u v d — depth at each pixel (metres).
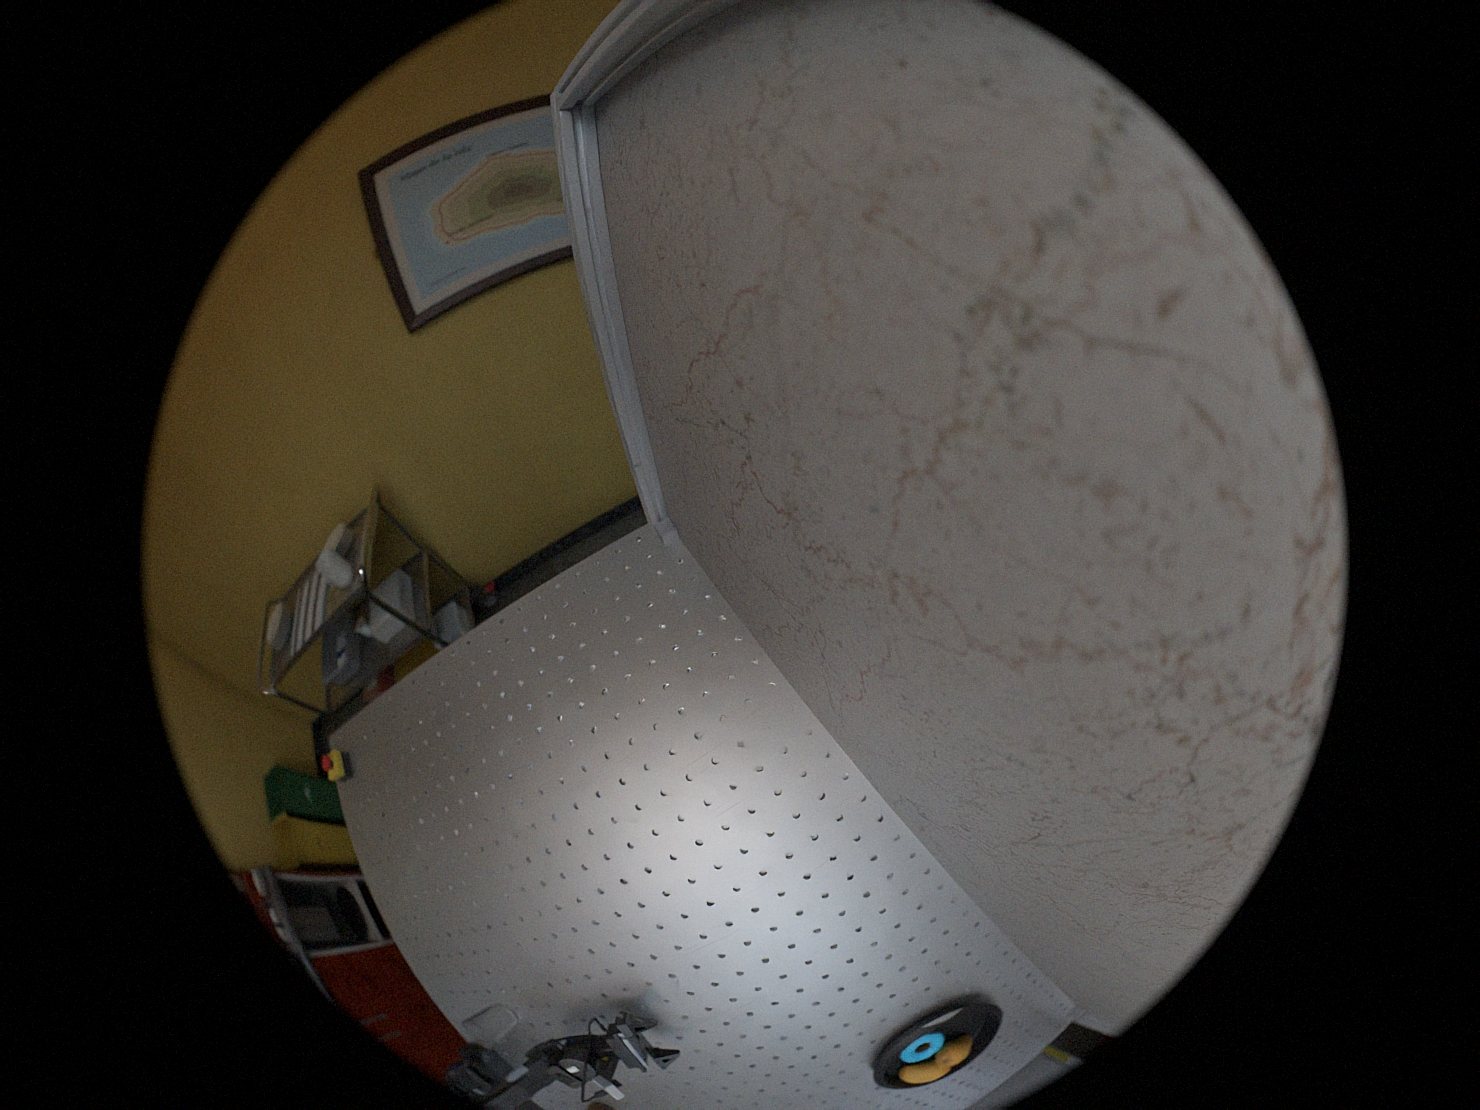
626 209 0.212
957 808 0.264
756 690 0.574
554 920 0.318
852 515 0.218
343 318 0.348
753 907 0.376
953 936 0.290
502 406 0.986
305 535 0.583
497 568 1.466
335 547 0.590
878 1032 0.170
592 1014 0.194
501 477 1.180
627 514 1.816
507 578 1.546
